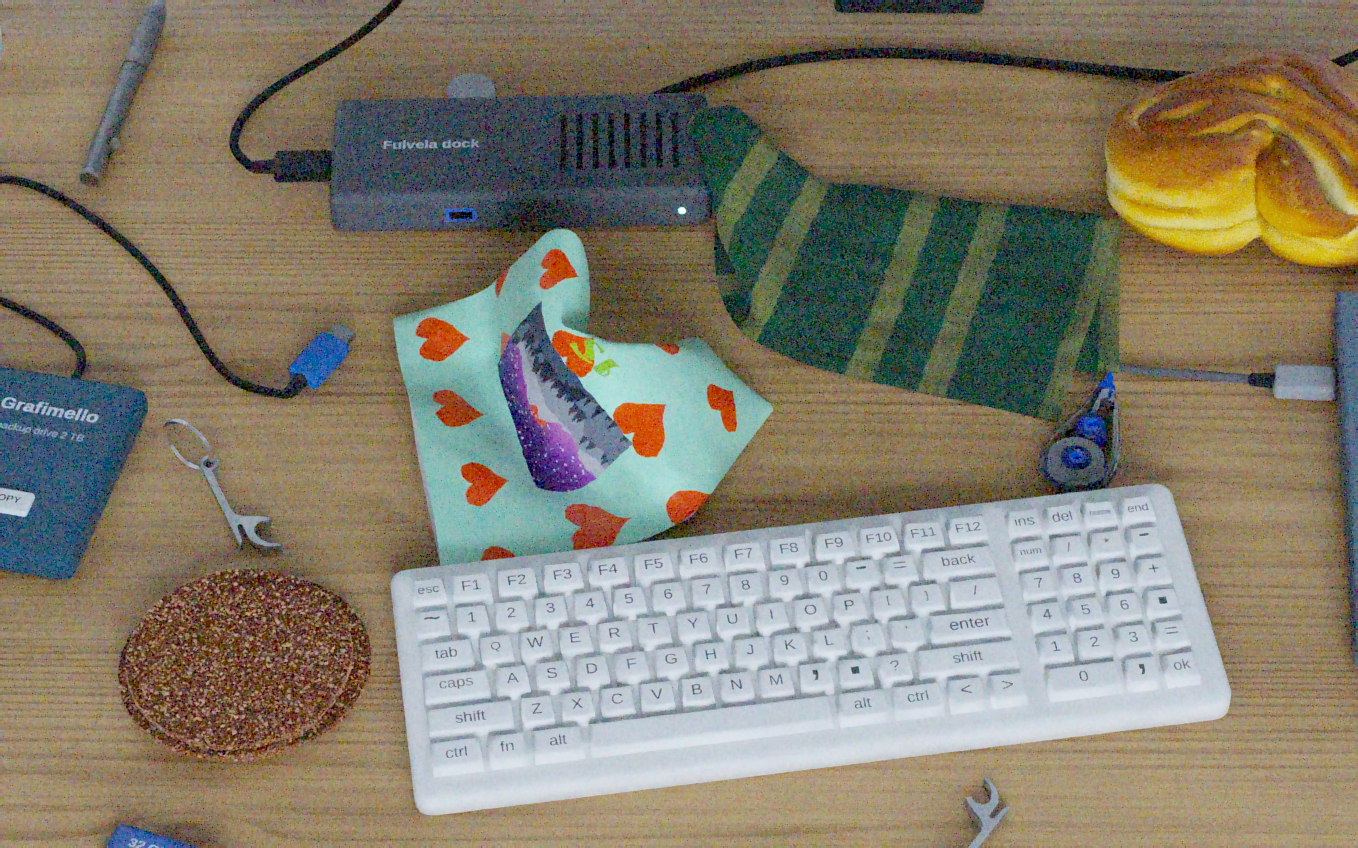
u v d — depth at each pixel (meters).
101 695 1.505
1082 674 1.485
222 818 1.460
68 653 1.521
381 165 1.693
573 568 1.520
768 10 1.813
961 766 1.476
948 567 1.521
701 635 1.498
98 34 1.803
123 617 1.535
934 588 1.514
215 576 1.530
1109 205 1.712
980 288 1.663
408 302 1.668
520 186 1.682
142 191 1.722
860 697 1.477
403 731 1.491
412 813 1.461
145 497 1.583
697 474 1.566
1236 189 1.664
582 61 1.786
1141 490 1.557
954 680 1.483
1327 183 1.670
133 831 1.444
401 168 1.691
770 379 1.632
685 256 1.688
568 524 1.560
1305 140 1.681
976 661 1.489
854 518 1.547
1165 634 1.498
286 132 1.751
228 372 1.631
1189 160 1.665
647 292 1.672
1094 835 1.451
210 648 1.502
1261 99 1.697
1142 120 1.690
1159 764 1.477
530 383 1.585
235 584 1.527
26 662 1.517
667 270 1.682
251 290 1.674
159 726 1.474
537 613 1.505
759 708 1.473
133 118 1.758
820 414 1.616
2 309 1.666
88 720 1.495
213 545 1.563
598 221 1.693
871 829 1.454
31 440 1.582
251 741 1.468
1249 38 1.796
